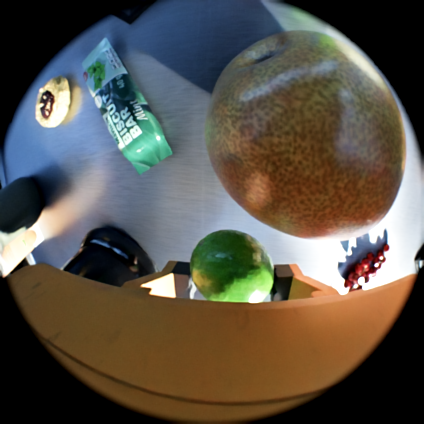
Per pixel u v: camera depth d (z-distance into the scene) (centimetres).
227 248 8.1
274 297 9.0
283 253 15.5
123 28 9.6
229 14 8.2
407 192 10.0
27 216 17.7
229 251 8.0
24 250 21.1
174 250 18.0
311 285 7.5
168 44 10.2
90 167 16.3
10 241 15.1
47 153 17.2
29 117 15.6
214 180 14.1
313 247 14.6
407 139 8.3
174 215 16.3
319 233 5.4
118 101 11.2
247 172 5.1
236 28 8.8
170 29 9.5
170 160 14.2
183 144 13.5
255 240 9.0
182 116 12.6
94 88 11.1
